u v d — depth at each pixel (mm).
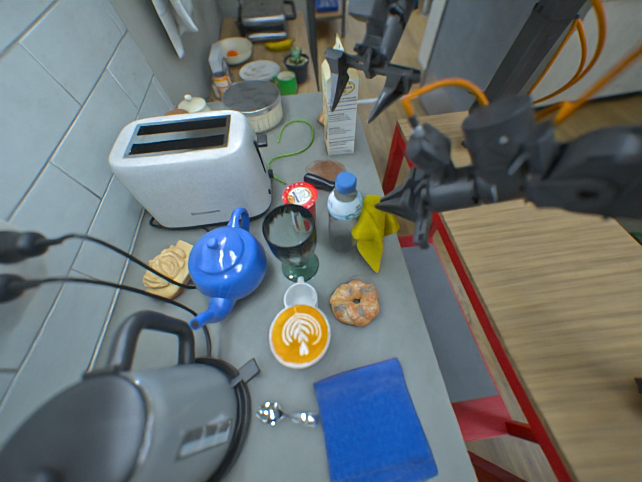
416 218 357
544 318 476
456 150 713
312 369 448
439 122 779
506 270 526
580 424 399
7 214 376
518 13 1270
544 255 541
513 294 500
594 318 475
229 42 1342
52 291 417
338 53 425
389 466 375
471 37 1593
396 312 495
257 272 461
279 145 755
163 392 274
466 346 1050
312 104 857
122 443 229
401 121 786
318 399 413
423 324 482
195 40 1149
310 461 386
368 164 704
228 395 382
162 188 486
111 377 258
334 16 2876
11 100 405
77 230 468
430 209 353
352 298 491
